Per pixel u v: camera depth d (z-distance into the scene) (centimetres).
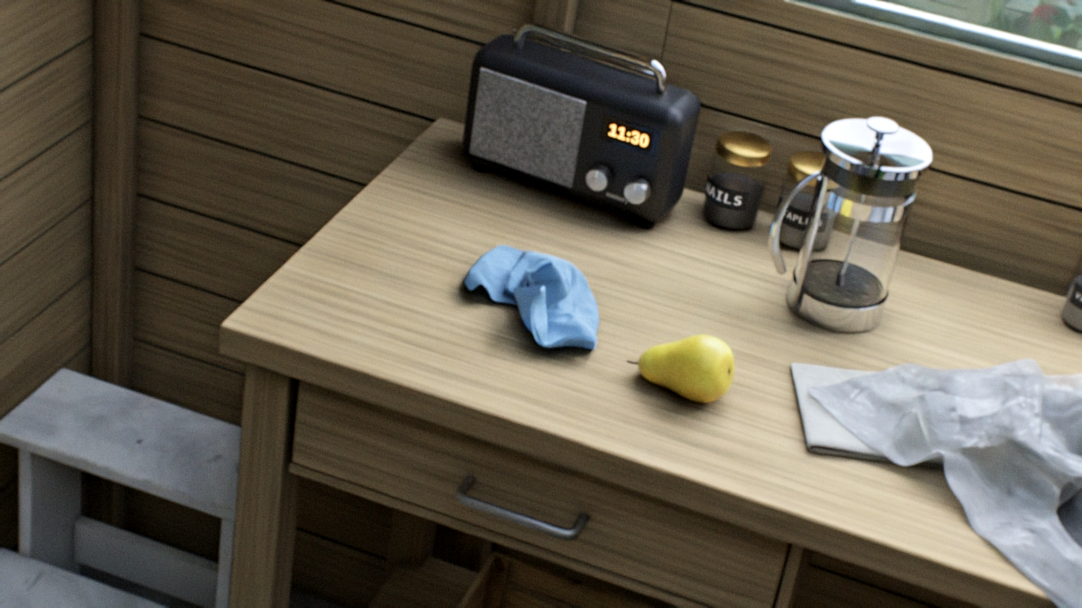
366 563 270.7
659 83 201.5
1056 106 203.2
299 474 188.3
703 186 222.6
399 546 253.4
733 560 174.0
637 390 179.7
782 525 167.5
